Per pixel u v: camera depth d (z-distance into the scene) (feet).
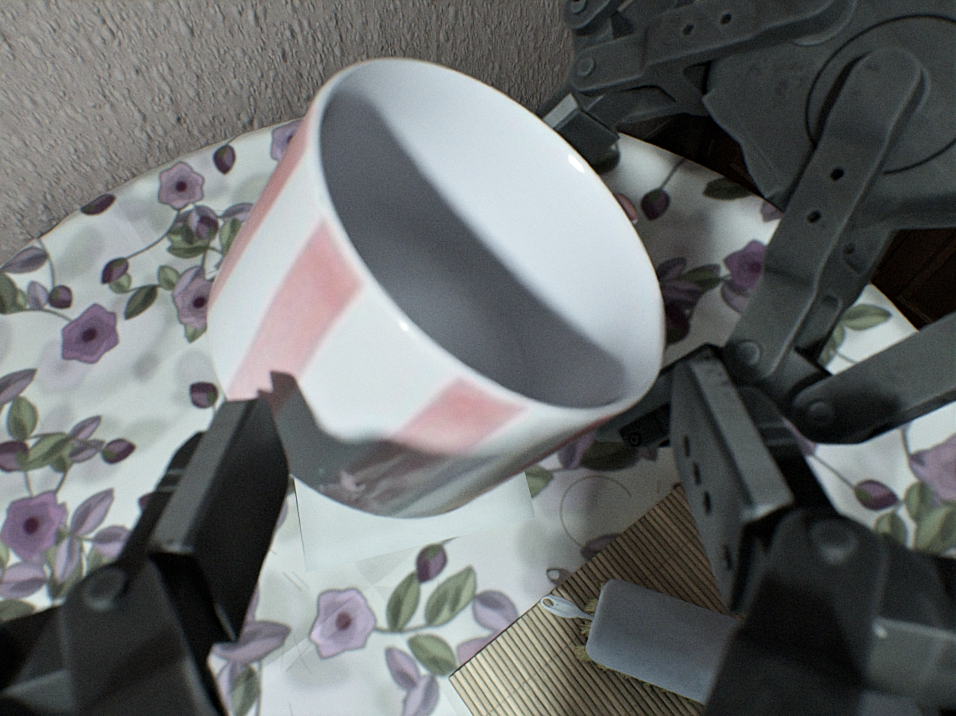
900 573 0.272
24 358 2.378
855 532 0.270
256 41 2.700
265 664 1.889
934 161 0.421
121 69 2.452
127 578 0.289
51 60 2.286
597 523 1.965
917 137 0.428
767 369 0.471
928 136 0.424
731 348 0.489
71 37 2.274
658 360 0.517
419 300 0.668
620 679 1.782
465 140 0.610
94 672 0.253
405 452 0.452
